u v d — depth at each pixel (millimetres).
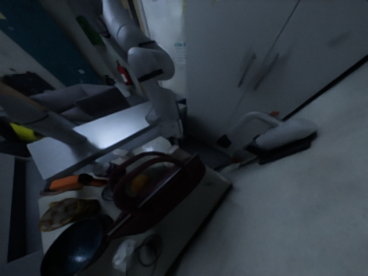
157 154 173
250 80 517
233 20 406
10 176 910
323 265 73
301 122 198
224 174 751
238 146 372
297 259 86
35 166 1153
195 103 904
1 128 213
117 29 196
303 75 394
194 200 336
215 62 559
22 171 1085
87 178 298
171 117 287
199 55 586
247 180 310
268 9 339
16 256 629
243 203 224
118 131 618
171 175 210
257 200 193
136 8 1048
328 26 297
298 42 349
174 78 1426
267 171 254
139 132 637
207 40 509
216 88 669
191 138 1500
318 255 79
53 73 1910
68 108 1356
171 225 289
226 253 151
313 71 373
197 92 797
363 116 151
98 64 2493
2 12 1322
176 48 1085
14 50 1714
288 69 408
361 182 93
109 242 240
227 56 505
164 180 203
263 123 638
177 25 921
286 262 90
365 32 273
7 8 1325
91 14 250
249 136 786
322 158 150
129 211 124
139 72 203
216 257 161
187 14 485
